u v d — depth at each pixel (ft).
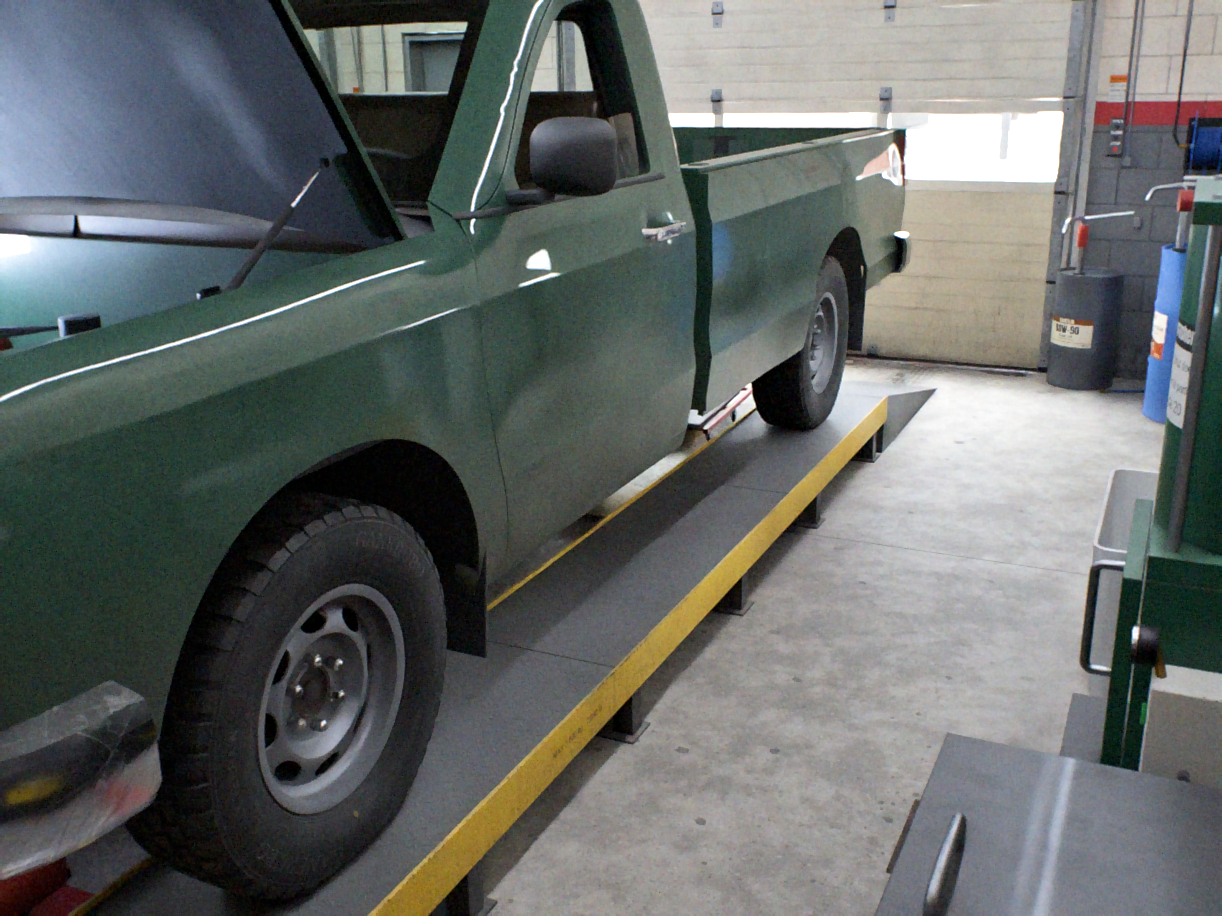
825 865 9.132
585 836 9.532
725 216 12.273
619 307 10.170
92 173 8.775
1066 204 22.844
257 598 6.629
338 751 7.769
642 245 10.465
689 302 11.620
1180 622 4.466
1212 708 4.279
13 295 9.860
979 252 23.720
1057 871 3.303
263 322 6.448
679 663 12.322
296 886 7.257
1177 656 4.506
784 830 9.564
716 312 12.398
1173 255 19.685
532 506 9.231
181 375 5.903
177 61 7.416
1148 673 4.571
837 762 10.498
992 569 14.520
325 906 7.372
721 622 13.232
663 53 25.349
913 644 12.645
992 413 21.164
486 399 8.325
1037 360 23.826
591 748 10.784
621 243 10.124
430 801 8.430
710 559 12.578
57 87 8.109
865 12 23.368
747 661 12.339
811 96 24.272
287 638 6.975
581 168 8.267
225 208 8.460
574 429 9.694
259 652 6.660
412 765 8.247
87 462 5.437
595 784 10.232
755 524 13.540
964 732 10.941
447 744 9.152
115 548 5.574
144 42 7.408
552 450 9.350
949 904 3.179
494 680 10.117
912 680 11.895
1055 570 14.459
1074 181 22.515
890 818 9.695
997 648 12.526
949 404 21.787
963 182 23.495
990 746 3.922
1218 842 3.415
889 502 16.852
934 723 11.101
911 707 11.389
